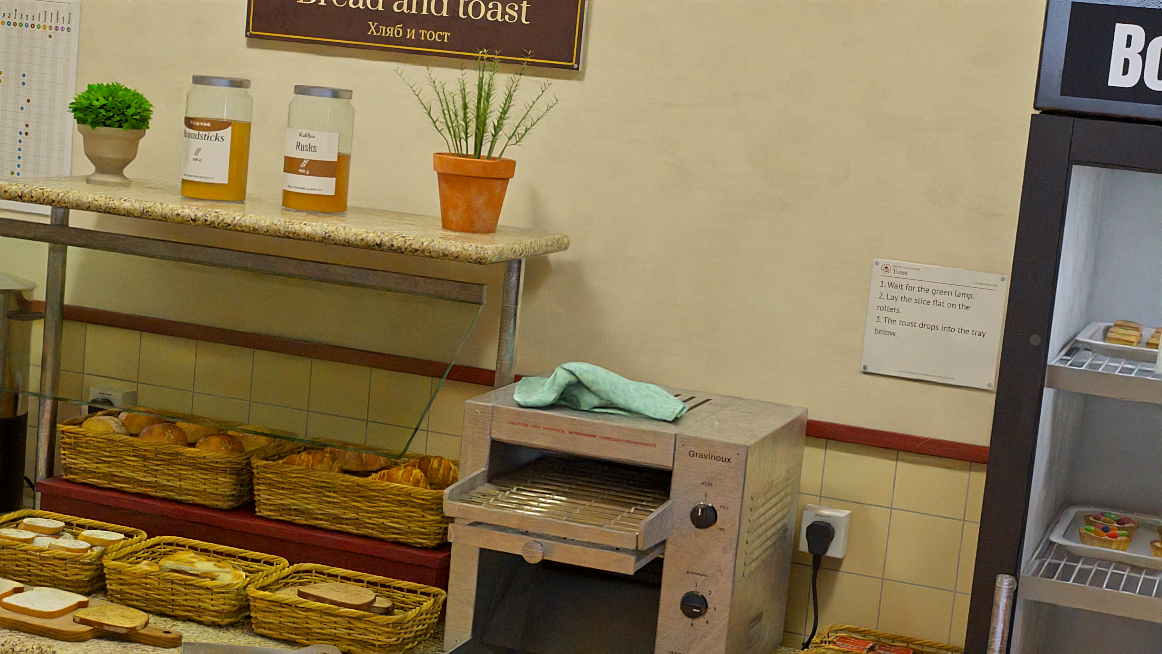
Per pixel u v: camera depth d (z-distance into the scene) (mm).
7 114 3663
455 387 3405
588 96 3281
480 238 3064
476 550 2937
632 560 2712
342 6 3403
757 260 3210
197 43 3518
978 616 2446
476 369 3379
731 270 3226
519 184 3337
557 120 3303
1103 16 2331
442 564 3130
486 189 3123
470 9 3323
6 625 2940
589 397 2914
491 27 3314
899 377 3149
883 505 3171
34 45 3629
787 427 3009
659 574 3067
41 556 3124
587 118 3285
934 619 3161
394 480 3216
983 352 3097
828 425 3180
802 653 3017
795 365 3205
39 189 3217
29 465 3716
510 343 3140
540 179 3323
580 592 3050
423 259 3410
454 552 2949
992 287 3083
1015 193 3061
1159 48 2313
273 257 3094
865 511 3182
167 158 3561
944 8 3070
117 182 3358
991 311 3087
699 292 3248
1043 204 2372
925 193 3108
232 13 3489
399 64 3390
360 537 3197
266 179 3498
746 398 3167
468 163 3102
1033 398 2398
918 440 3133
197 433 3433
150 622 3040
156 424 3365
